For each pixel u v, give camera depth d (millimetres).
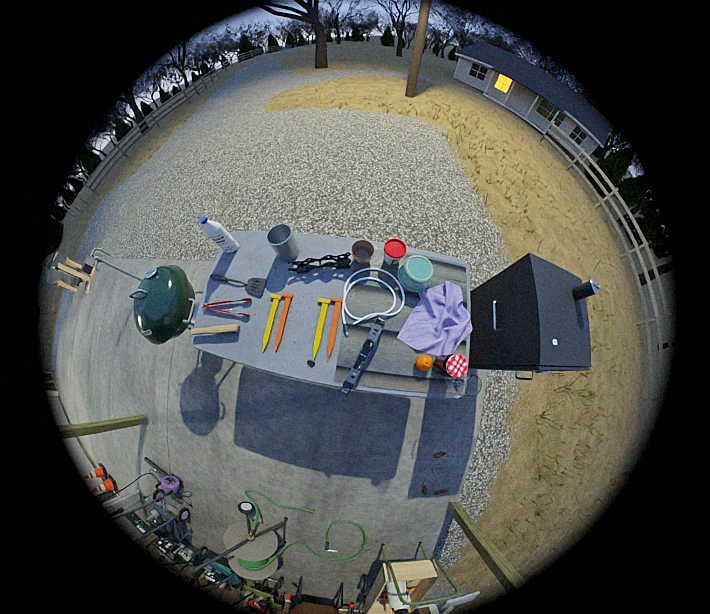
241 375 1332
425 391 634
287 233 712
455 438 1222
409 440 1230
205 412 1234
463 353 667
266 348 669
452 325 691
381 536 969
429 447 1210
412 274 663
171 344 1368
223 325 649
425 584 492
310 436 1234
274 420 1255
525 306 511
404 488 1118
